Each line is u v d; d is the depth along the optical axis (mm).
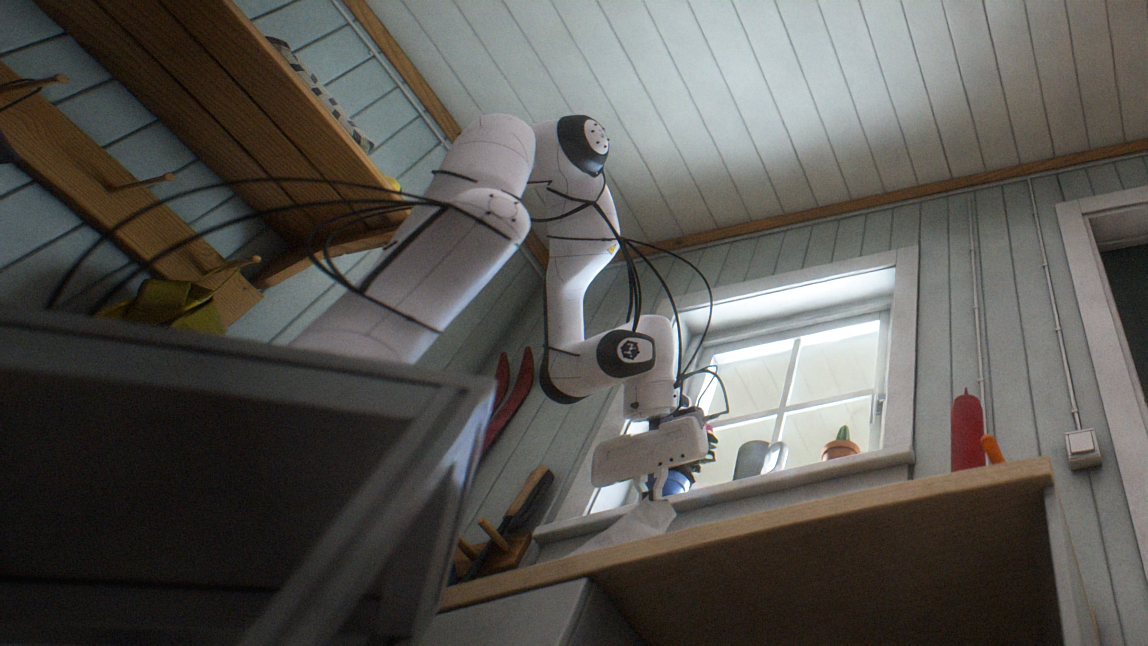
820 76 2370
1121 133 2521
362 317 961
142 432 788
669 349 1481
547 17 2245
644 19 2256
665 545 1106
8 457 792
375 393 756
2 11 1551
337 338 932
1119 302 2151
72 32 1621
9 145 1440
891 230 2466
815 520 1080
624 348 1390
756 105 2414
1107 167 2487
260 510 854
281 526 869
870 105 2429
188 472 819
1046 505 1040
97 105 1635
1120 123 2501
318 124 1734
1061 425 1696
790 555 1115
